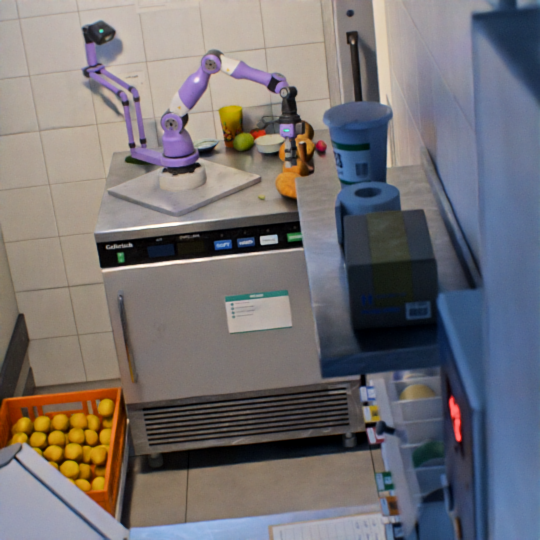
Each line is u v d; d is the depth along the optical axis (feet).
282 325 12.868
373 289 5.202
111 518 8.313
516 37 2.787
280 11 13.899
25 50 13.990
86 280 15.198
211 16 13.899
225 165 13.668
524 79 2.517
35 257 15.051
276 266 12.591
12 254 15.025
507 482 3.247
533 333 2.671
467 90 5.205
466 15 4.997
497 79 2.762
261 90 14.274
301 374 13.115
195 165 13.072
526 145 2.522
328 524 7.749
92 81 14.167
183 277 12.611
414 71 7.056
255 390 13.256
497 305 3.117
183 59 14.095
